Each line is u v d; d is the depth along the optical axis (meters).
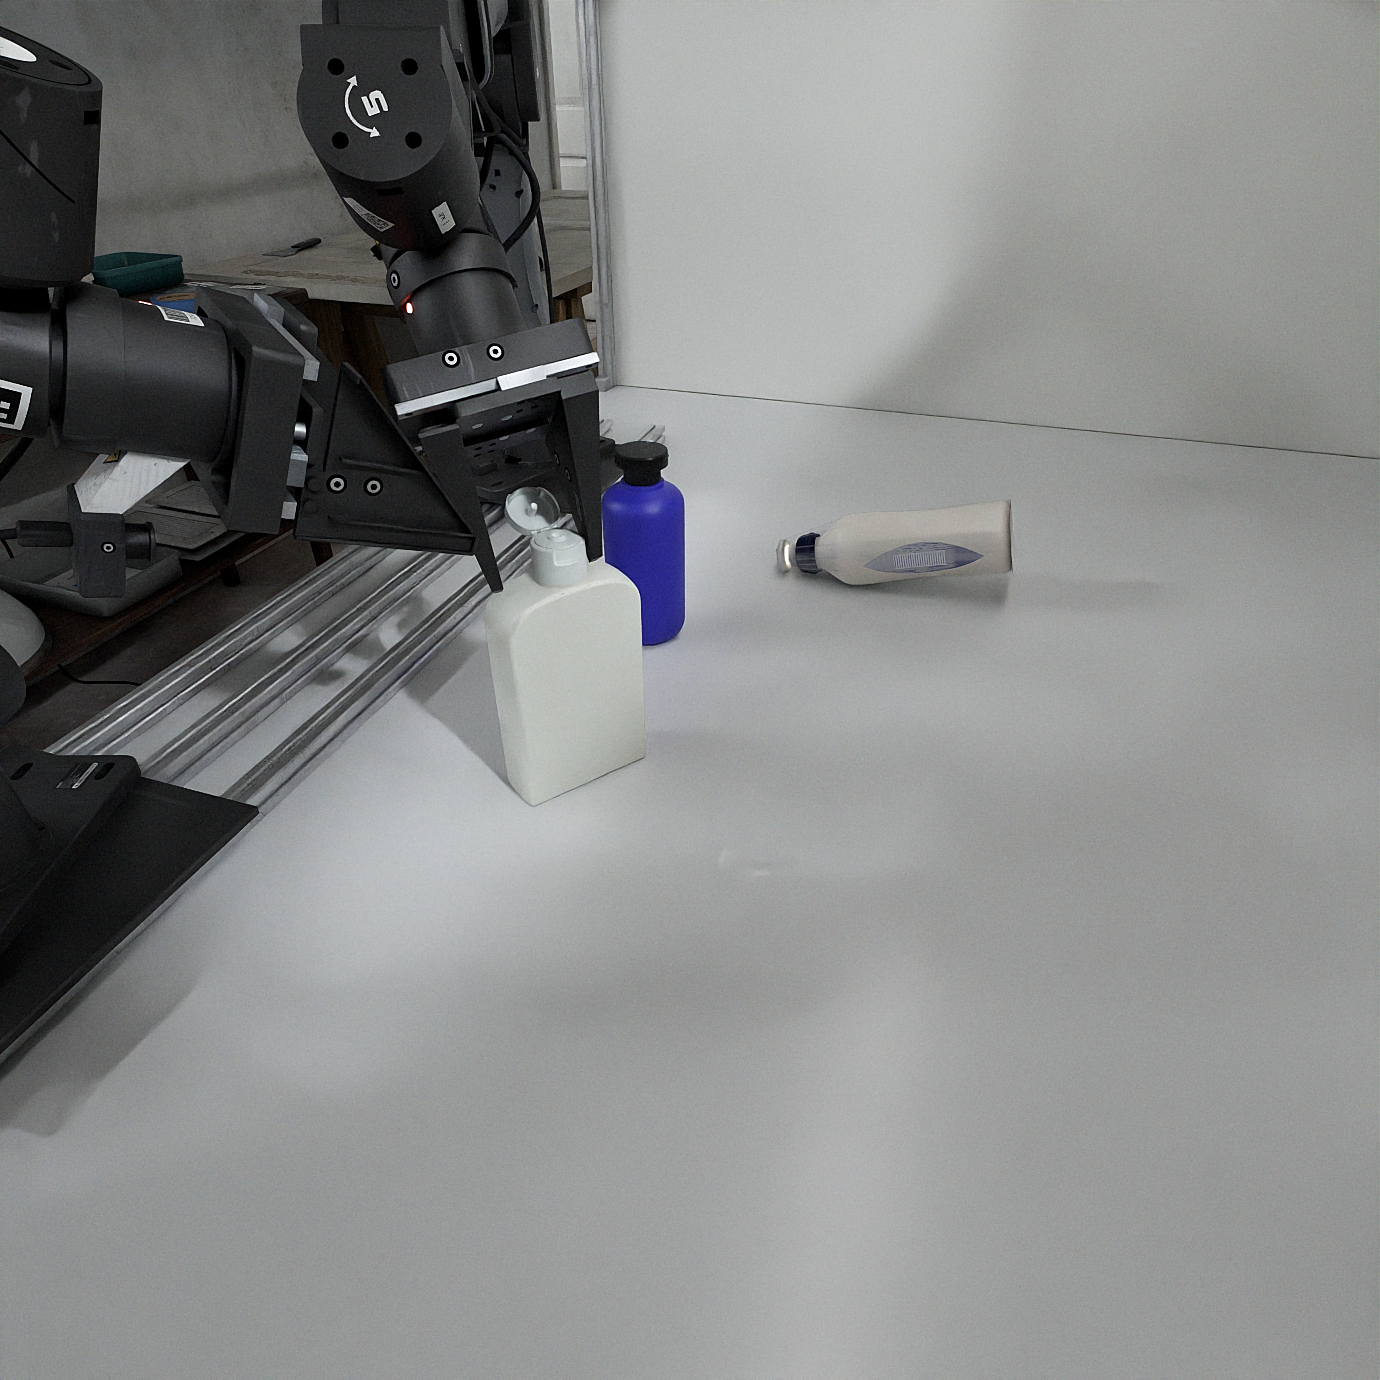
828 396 1.216
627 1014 0.427
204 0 2.118
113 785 0.510
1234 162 0.948
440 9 0.409
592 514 0.477
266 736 0.608
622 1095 0.393
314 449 0.356
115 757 0.531
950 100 0.996
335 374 0.425
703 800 0.554
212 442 0.349
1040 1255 0.340
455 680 0.664
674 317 1.224
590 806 0.550
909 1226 0.349
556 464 0.494
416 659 0.671
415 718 0.625
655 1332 0.319
